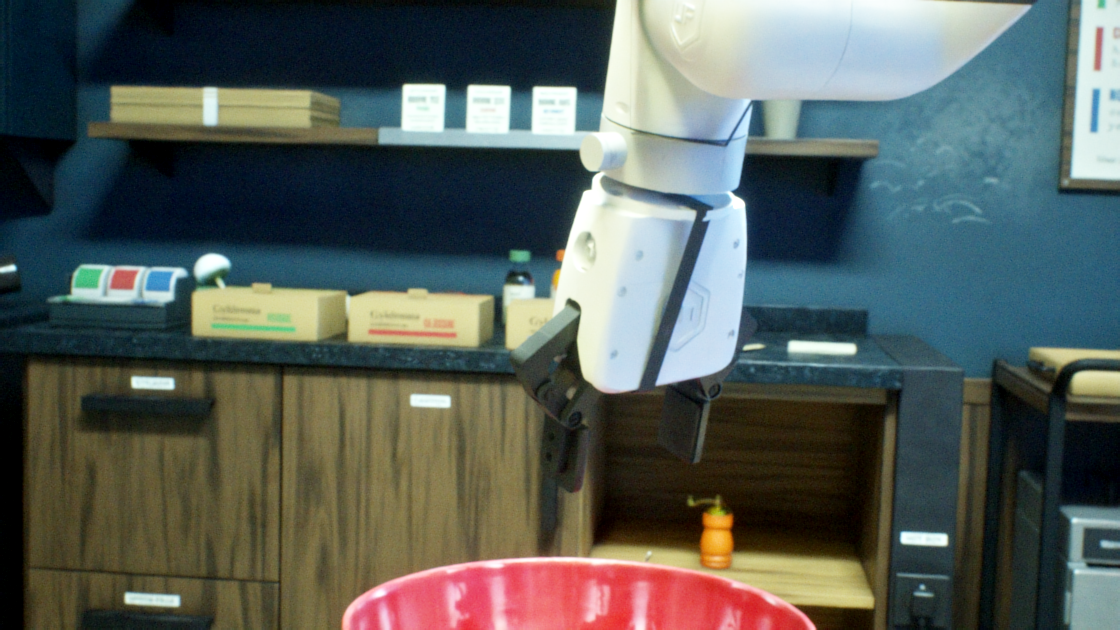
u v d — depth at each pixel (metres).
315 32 2.799
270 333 2.325
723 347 0.761
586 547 2.441
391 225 2.816
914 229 2.705
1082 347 2.690
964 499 2.736
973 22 0.619
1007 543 2.735
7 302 2.877
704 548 2.434
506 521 2.298
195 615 2.367
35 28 2.679
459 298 2.378
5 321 2.569
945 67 0.639
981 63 2.665
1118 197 2.659
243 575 2.355
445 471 2.302
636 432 2.784
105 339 2.324
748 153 2.481
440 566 2.316
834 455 2.745
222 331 2.338
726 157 0.694
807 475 2.754
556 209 2.777
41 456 2.376
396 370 2.297
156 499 2.360
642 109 0.682
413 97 2.536
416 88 2.536
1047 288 2.688
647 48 0.672
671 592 0.959
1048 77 2.654
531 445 2.282
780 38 0.586
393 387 2.299
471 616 0.950
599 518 2.708
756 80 0.599
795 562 2.486
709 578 0.945
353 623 0.838
